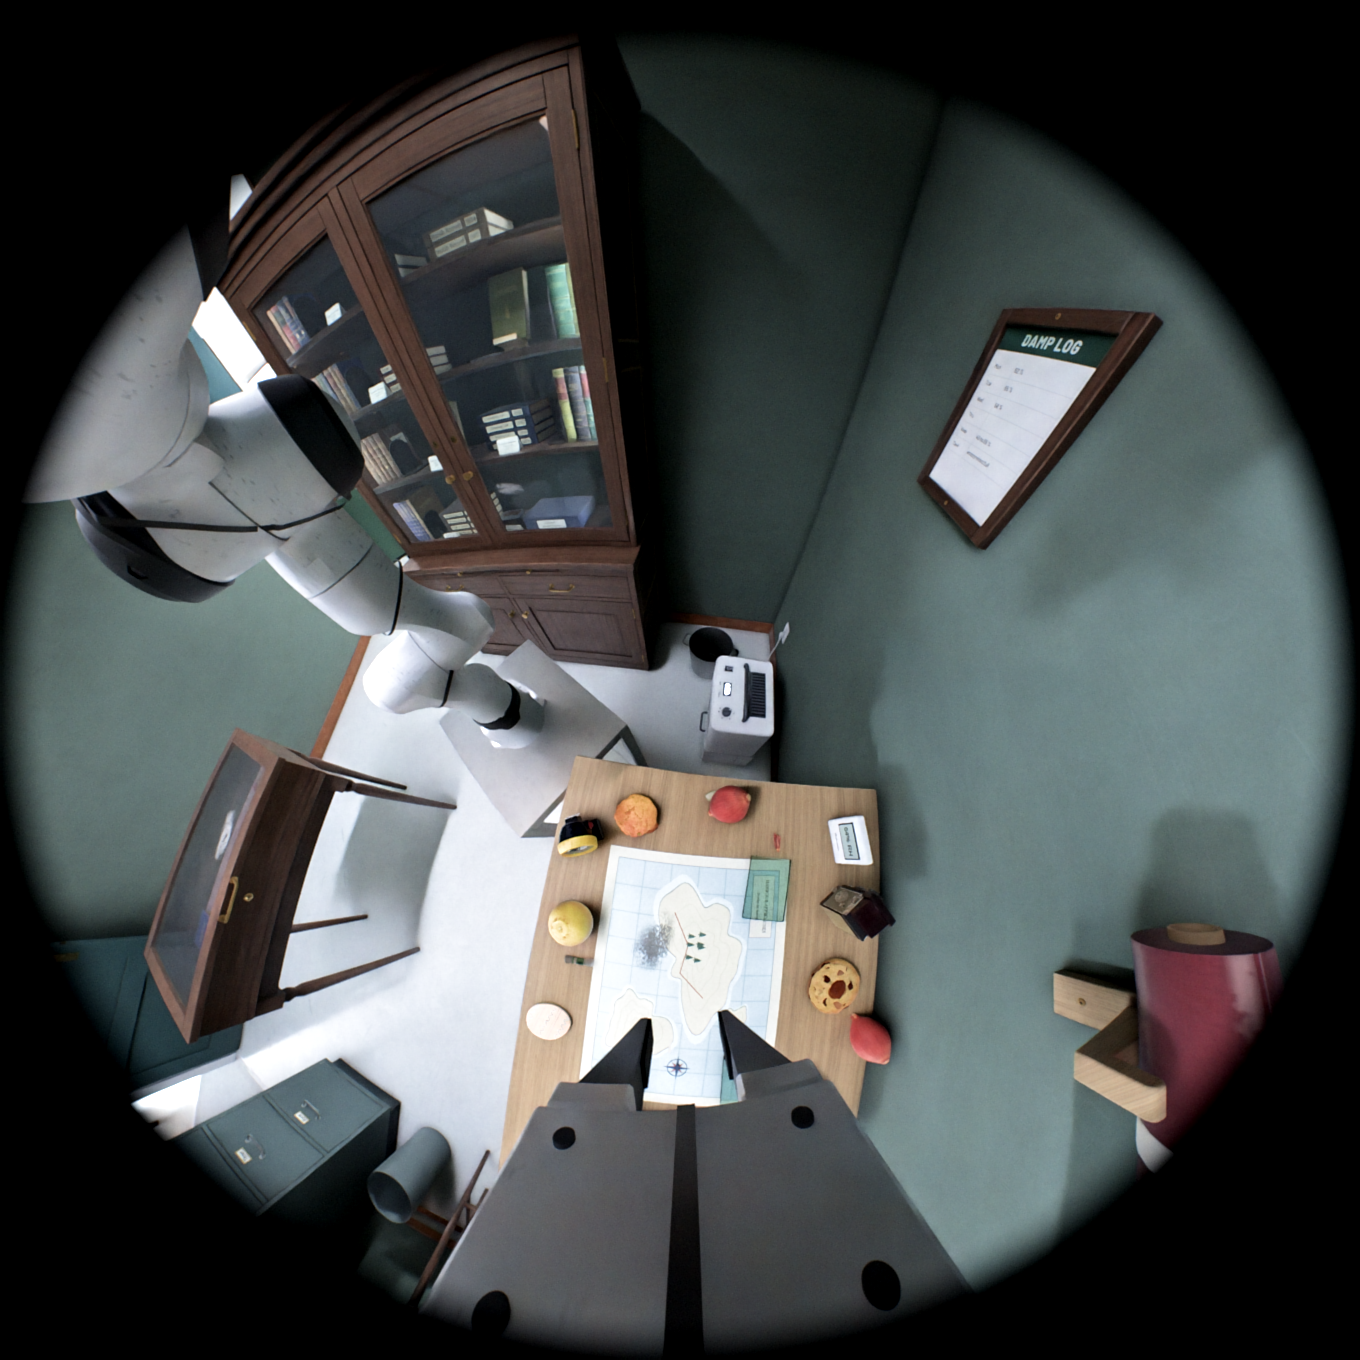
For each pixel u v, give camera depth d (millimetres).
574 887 451
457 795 1319
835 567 882
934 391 329
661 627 1866
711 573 1478
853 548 750
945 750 374
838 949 384
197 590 74
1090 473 129
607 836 499
